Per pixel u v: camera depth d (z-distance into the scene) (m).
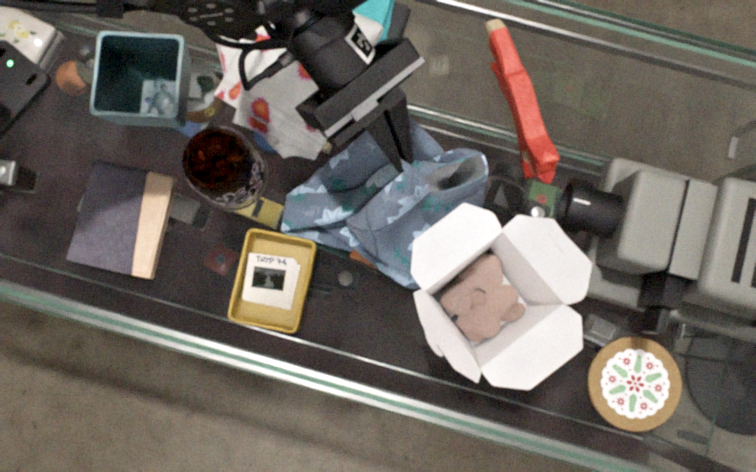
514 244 0.685
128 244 0.758
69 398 1.691
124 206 0.764
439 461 1.670
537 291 0.714
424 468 1.668
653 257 0.643
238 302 0.758
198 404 1.688
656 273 0.684
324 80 0.561
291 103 0.767
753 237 0.635
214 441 1.677
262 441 1.677
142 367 1.700
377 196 0.669
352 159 0.752
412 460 1.670
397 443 1.675
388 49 0.602
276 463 1.670
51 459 1.673
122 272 0.755
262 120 0.777
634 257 0.645
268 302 0.757
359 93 0.556
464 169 0.752
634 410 0.742
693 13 1.810
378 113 0.559
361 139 0.752
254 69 0.777
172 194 0.777
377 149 0.744
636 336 0.754
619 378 0.747
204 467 1.670
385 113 0.582
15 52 0.790
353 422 1.682
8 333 1.711
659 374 0.747
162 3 0.488
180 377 1.696
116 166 0.772
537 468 1.667
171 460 1.672
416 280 0.673
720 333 0.741
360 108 0.554
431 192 0.694
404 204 0.669
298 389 1.692
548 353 0.644
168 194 0.763
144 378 1.696
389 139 0.597
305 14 0.534
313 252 0.742
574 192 0.666
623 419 0.741
